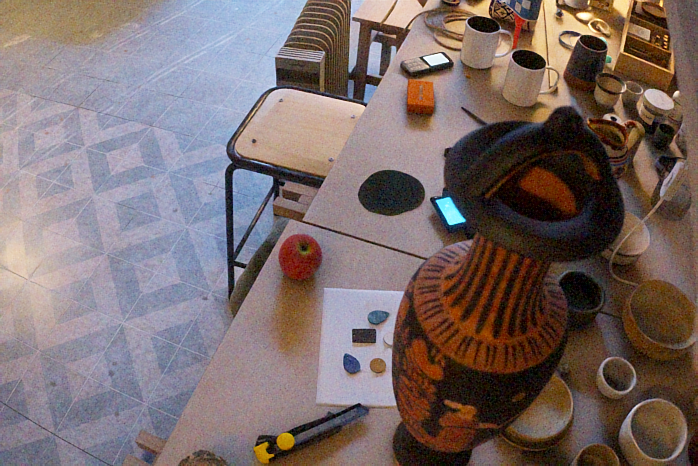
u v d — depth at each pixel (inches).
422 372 20.05
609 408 32.53
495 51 52.81
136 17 120.82
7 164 90.50
